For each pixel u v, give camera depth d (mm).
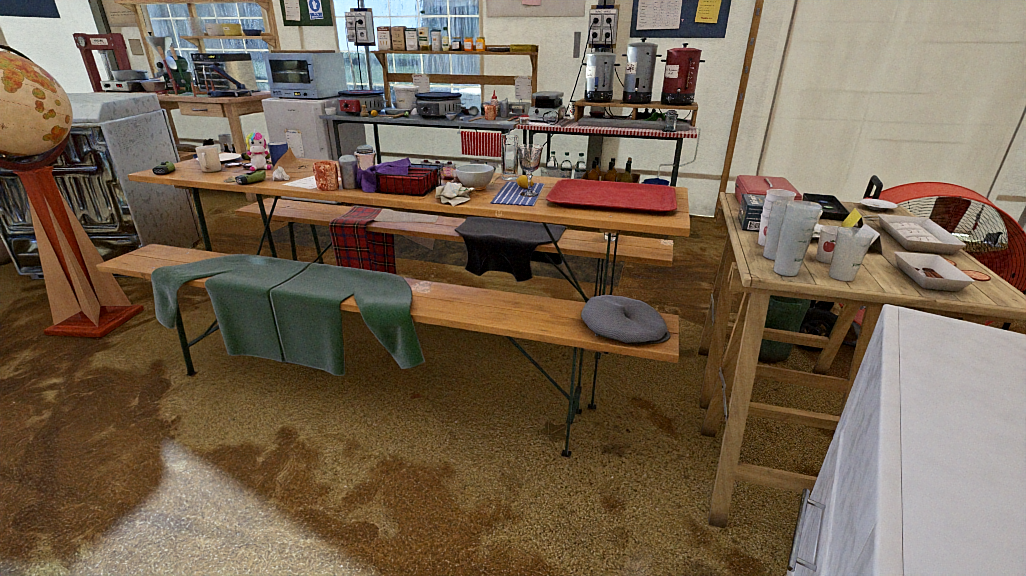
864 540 613
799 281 1189
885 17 3241
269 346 1872
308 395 1995
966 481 642
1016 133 3298
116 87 4410
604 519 1483
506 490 1577
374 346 2319
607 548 1398
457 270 3096
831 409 1937
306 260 3224
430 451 1726
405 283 1823
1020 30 3087
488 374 2128
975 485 636
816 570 887
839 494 939
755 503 1538
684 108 3326
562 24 3804
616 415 1898
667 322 1590
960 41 3187
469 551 1388
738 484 1604
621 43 3741
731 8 3466
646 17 3610
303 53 3823
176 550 1385
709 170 3948
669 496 1560
